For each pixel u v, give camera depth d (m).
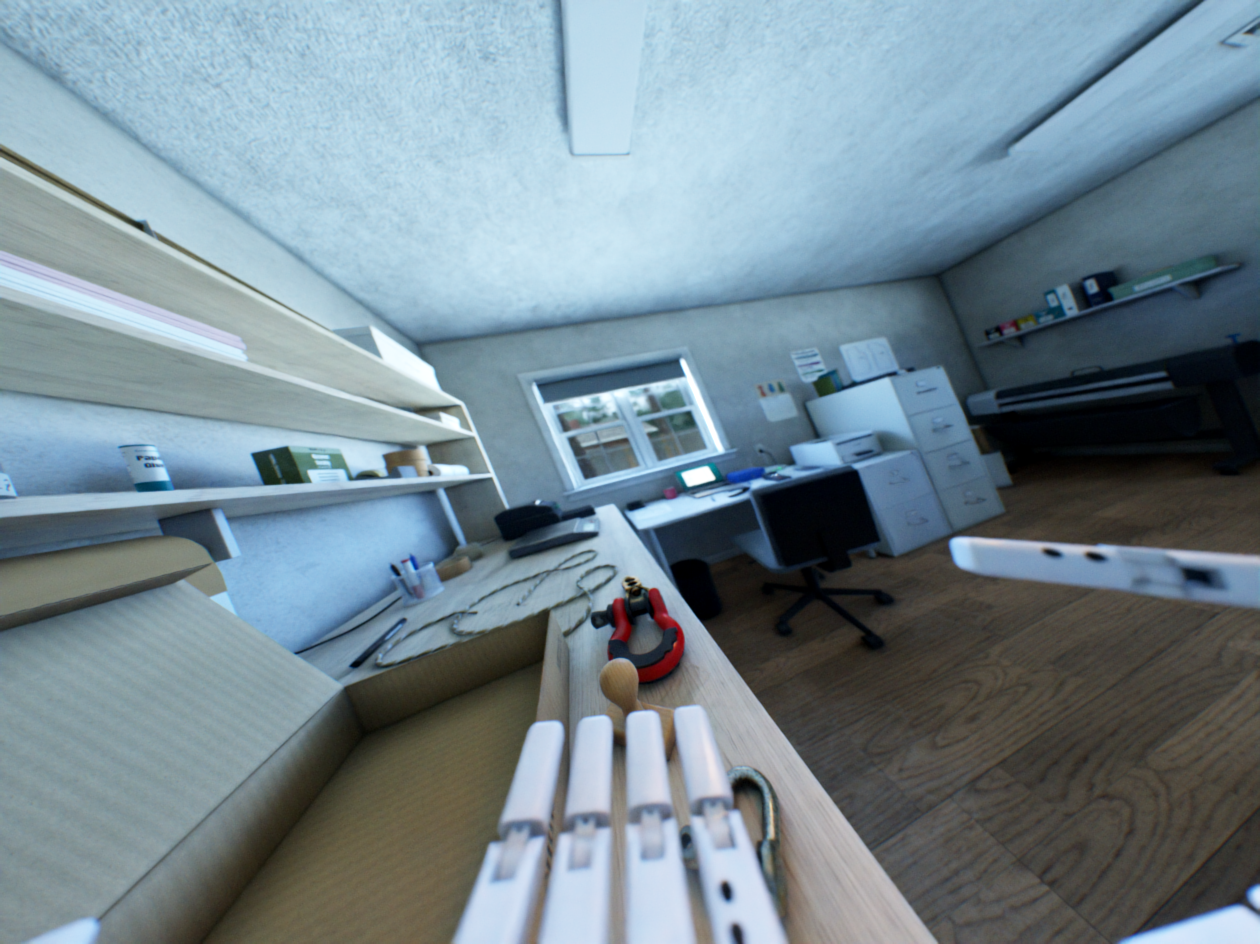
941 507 1.591
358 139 0.741
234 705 0.217
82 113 0.572
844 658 0.974
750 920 0.060
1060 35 0.900
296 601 0.577
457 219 1.016
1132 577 0.071
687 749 0.096
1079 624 0.890
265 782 0.201
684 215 1.245
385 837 0.183
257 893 0.170
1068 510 1.541
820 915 0.118
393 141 0.762
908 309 2.536
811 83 0.865
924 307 2.577
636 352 1.995
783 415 2.185
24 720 0.158
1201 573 0.070
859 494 0.983
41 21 0.492
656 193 1.106
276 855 0.188
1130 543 1.184
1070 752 0.612
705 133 0.933
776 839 0.136
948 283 2.600
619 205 1.119
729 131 0.945
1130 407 1.807
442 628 0.477
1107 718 0.652
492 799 0.190
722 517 2.019
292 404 0.570
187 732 0.192
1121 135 1.412
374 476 0.733
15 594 0.223
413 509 1.050
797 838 0.141
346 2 0.544
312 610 0.598
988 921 0.447
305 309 0.944
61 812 0.145
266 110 0.654
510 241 1.161
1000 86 1.017
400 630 0.511
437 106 0.716
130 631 0.211
